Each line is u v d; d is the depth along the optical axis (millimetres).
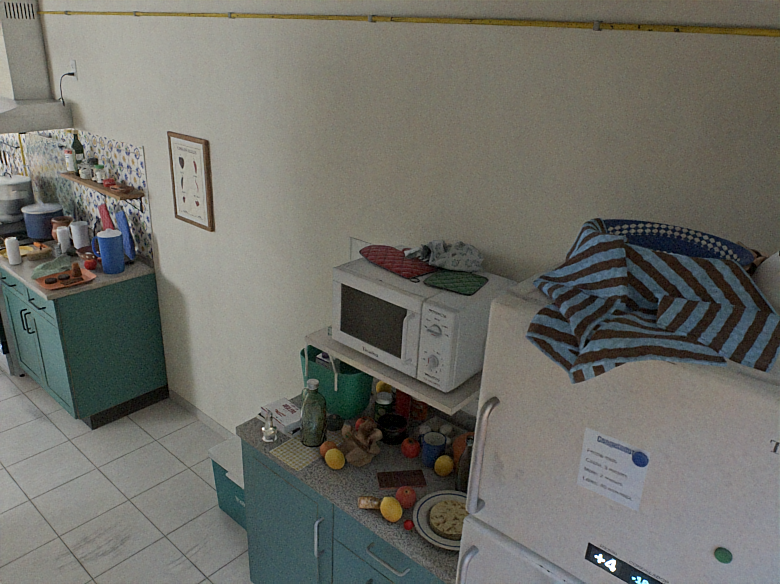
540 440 1190
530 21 1661
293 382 2936
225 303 3157
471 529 1388
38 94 3839
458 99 1903
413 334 1765
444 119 1957
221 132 2779
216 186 2923
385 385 2389
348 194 2340
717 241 1248
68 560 2684
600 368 1025
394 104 2075
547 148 1750
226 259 3038
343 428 2135
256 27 2432
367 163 2231
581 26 1573
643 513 1081
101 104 3485
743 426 925
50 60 3786
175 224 3283
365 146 2215
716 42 1399
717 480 975
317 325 2690
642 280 1139
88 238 3744
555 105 1699
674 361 975
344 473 1991
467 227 2012
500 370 1209
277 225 2687
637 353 994
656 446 1030
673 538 1054
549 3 1632
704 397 953
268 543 2309
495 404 1219
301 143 2440
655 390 1005
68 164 3734
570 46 1627
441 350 1709
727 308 1059
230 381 3343
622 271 1136
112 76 3313
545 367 1137
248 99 2587
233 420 3442
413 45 1959
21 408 3723
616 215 1669
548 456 1187
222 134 2778
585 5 1572
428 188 2076
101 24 3245
